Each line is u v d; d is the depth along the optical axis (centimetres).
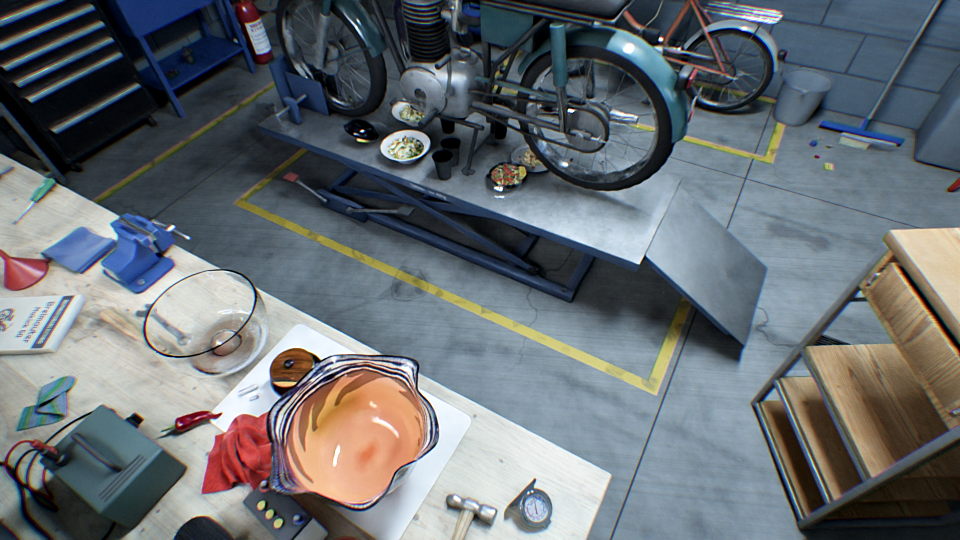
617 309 239.7
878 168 296.6
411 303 247.0
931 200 277.9
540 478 104.1
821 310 234.7
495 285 252.1
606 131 190.5
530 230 217.8
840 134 318.7
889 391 157.6
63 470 97.2
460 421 112.4
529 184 231.7
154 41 371.9
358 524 99.6
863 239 261.6
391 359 103.6
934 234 131.0
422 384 118.9
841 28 302.6
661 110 178.1
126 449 99.4
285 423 97.9
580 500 101.0
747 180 294.5
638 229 210.6
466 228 252.8
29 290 142.8
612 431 201.9
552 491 102.3
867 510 173.6
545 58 187.6
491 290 250.1
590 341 229.0
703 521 179.5
